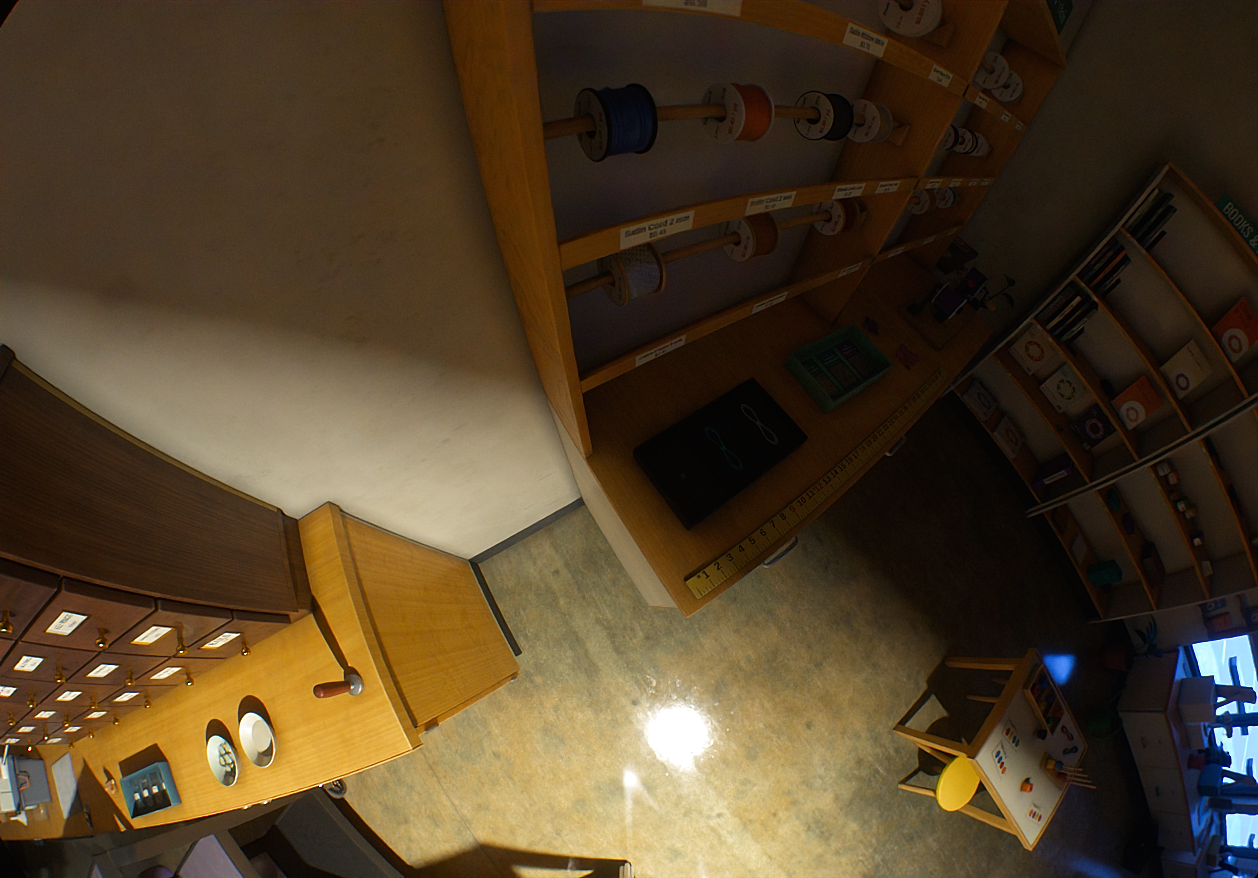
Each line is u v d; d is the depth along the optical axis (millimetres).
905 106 400
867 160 529
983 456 1723
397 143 249
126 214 101
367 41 156
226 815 326
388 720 407
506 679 958
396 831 777
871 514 1539
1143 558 852
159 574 196
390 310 395
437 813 855
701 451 635
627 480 632
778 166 531
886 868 727
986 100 339
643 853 849
